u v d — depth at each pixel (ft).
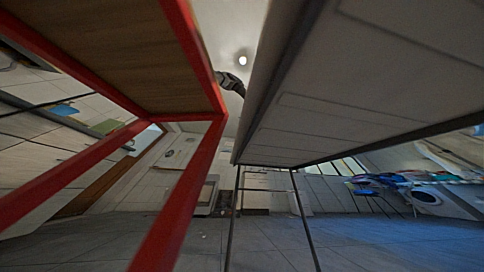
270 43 0.405
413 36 0.364
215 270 1.506
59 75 2.471
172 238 0.310
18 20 0.460
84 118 3.022
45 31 0.498
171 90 0.779
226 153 7.962
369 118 0.769
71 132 1.912
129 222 3.220
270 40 0.396
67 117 2.724
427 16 0.323
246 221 3.821
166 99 0.863
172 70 0.644
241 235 2.664
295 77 0.522
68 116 2.719
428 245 2.564
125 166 5.028
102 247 1.924
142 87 0.765
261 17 2.795
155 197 5.042
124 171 4.992
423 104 0.644
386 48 0.404
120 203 4.625
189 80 0.700
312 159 1.843
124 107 0.872
